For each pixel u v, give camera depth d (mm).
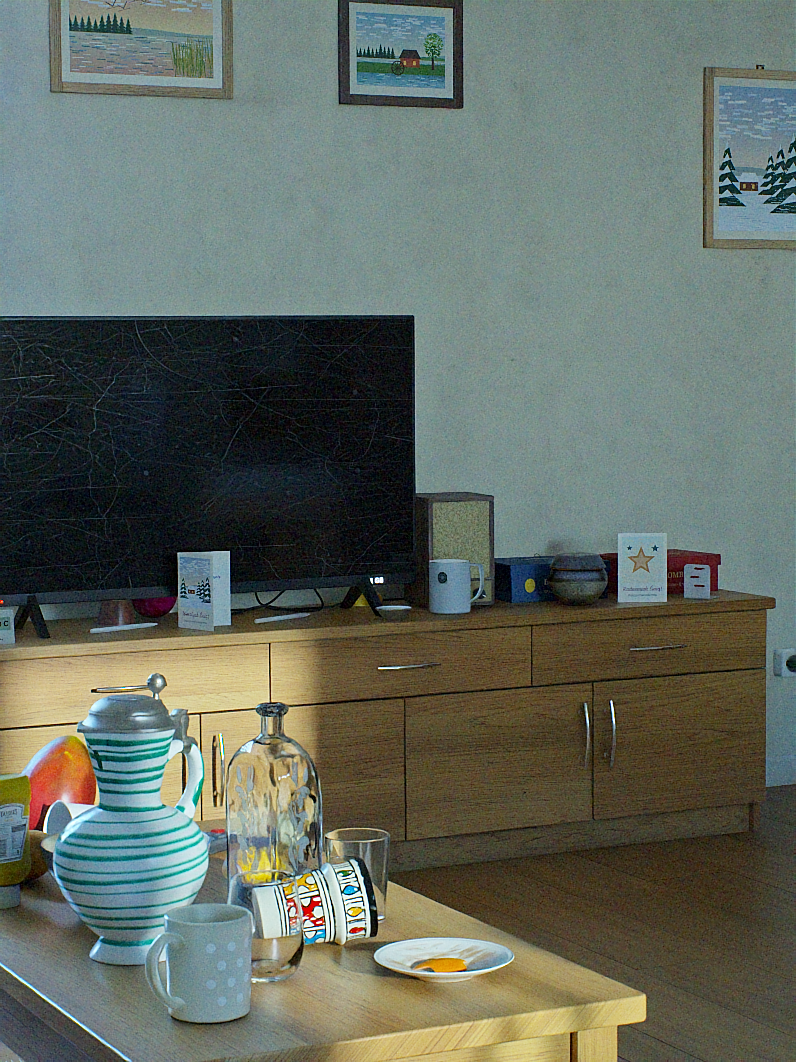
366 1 5243
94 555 4767
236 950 2252
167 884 2434
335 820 4846
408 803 4917
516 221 5464
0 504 4675
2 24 4902
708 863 5024
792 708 5897
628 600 5205
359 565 5029
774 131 5753
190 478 4847
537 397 5519
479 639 4966
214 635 4686
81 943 2554
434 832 4949
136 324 4775
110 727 2443
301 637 4769
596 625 5090
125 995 2351
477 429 5454
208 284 5140
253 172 5169
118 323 4758
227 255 5155
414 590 5165
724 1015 3901
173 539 4840
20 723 4537
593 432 5592
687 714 5208
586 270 5554
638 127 5591
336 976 2415
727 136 5695
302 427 4950
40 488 4708
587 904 4669
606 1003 2319
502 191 5443
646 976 4141
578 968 2440
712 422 5737
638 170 5599
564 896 4737
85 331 4728
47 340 4695
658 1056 3683
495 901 4699
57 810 2959
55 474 4720
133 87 5019
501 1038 2269
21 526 4696
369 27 5262
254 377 4895
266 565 4935
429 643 4915
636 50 5575
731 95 5692
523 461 5513
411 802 4920
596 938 4405
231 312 5168
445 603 4991
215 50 5105
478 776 4987
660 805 5192
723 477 5761
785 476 5842
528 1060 2325
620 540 5194
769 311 5789
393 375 5035
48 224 4974
